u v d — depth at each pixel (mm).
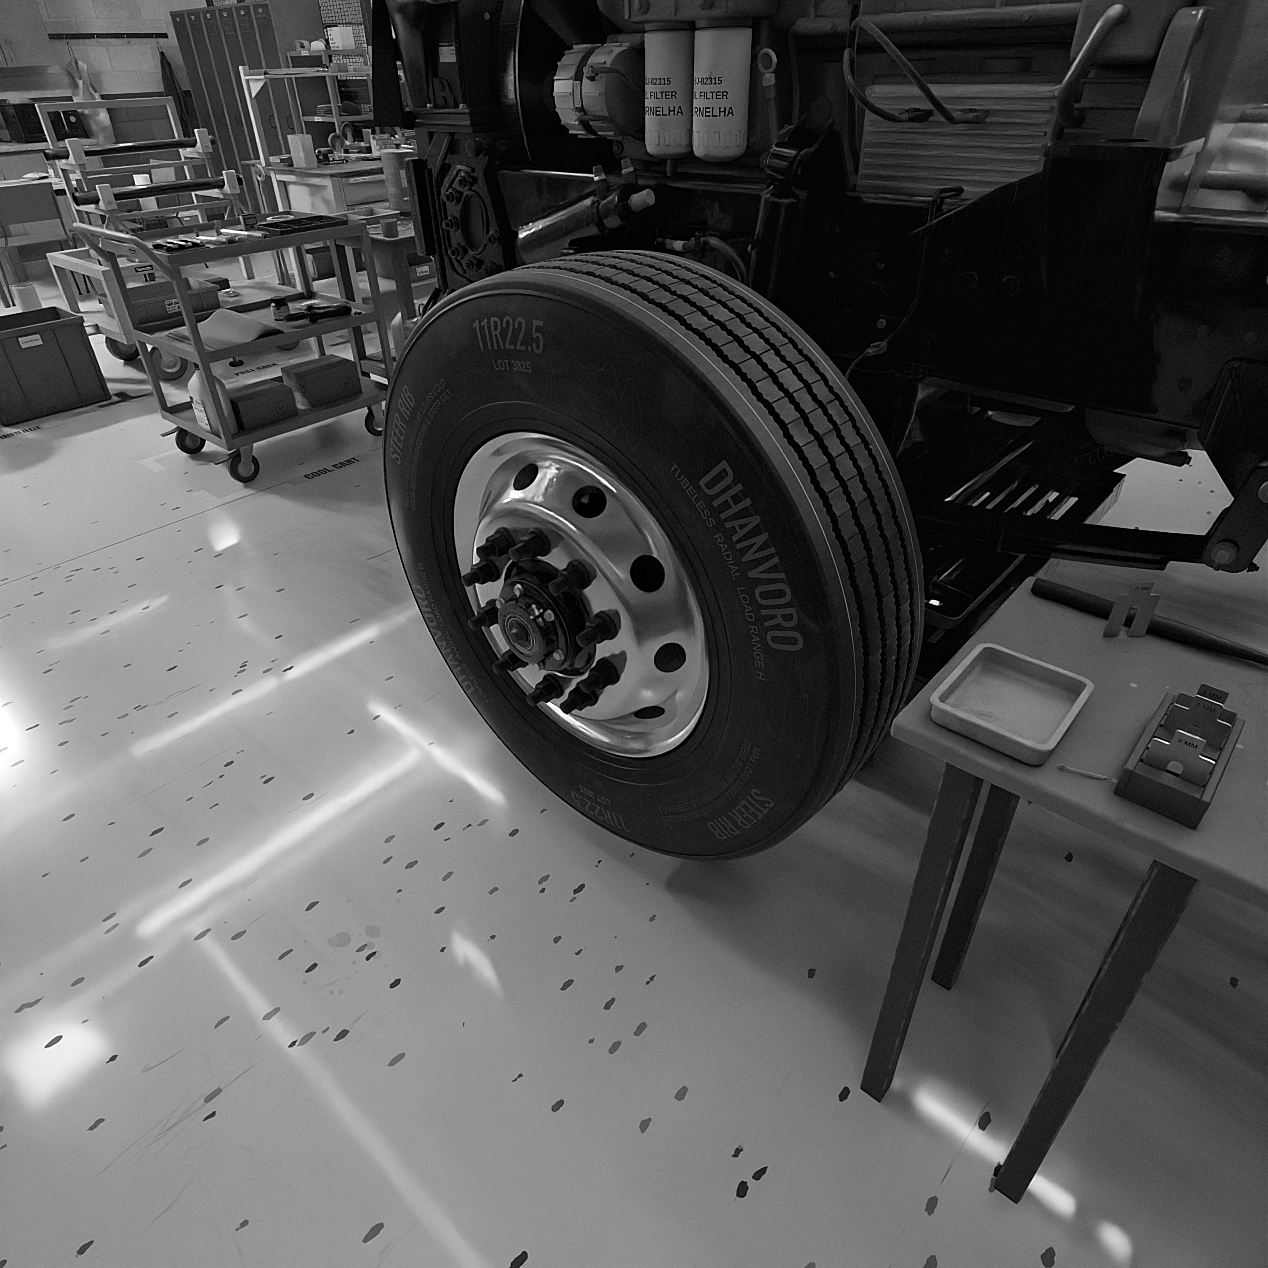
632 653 1272
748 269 1571
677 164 1951
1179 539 1432
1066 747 865
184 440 3644
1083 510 2222
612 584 1233
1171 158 1055
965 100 1420
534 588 1310
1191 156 1137
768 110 1618
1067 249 1305
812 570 1025
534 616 1305
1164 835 767
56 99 7681
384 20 1994
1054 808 821
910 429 2255
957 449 2523
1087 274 1302
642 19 1605
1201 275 1218
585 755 1577
